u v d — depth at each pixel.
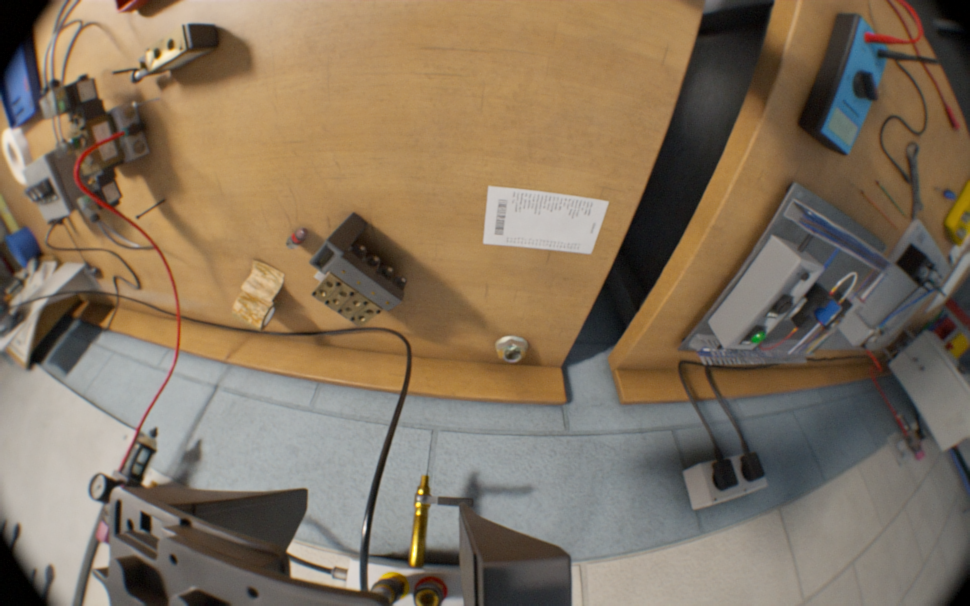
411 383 0.425
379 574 0.186
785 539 0.252
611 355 0.517
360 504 0.292
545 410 0.440
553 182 0.262
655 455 0.389
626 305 0.546
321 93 0.189
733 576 0.226
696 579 0.233
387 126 0.219
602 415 0.441
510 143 0.235
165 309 0.392
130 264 0.302
